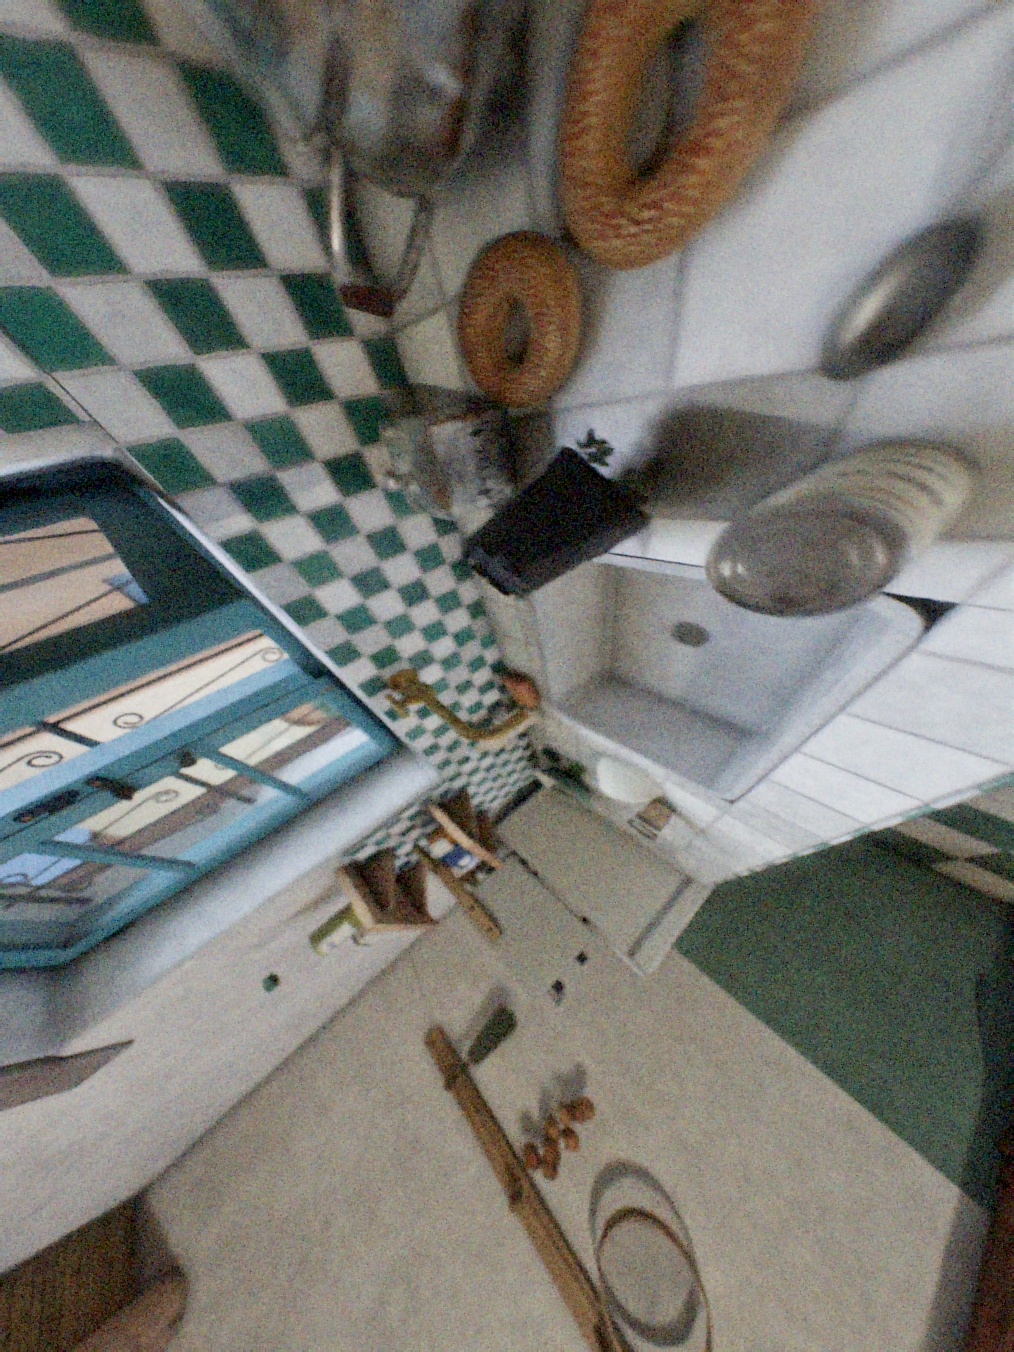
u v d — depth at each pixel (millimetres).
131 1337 865
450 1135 1108
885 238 144
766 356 190
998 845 1143
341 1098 1212
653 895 991
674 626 571
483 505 362
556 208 203
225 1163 1146
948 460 162
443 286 279
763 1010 1194
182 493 312
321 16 134
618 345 230
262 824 826
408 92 157
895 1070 1053
